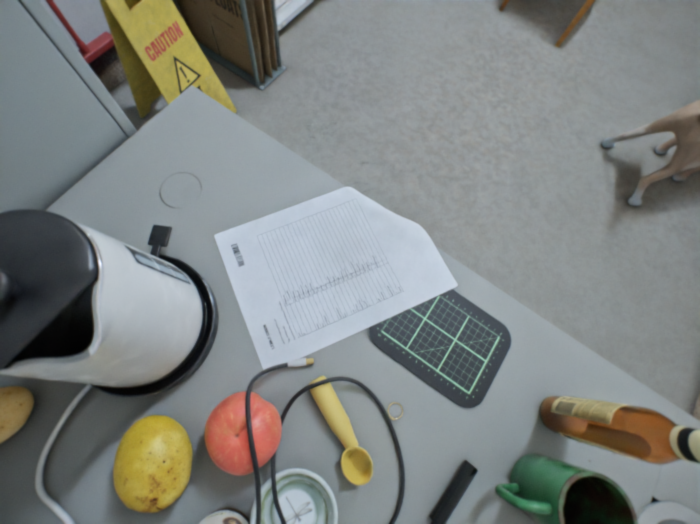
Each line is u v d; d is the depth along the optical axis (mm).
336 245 487
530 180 1634
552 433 426
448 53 1871
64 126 438
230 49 1642
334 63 1785
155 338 315
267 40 1514
